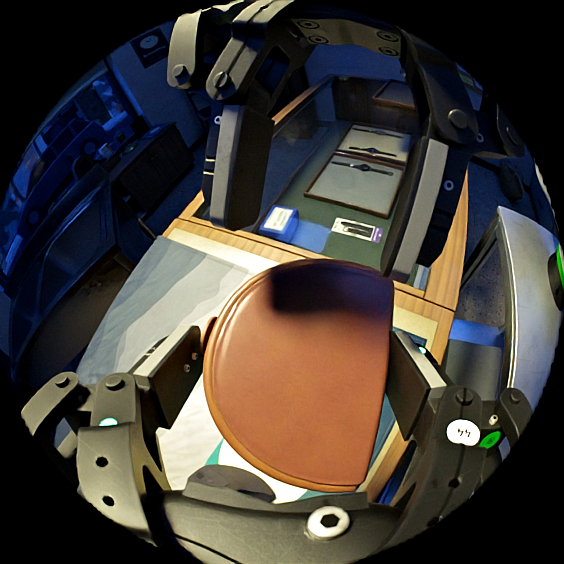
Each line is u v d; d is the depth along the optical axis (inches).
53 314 28.81
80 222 41.93
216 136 2.54
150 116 75.64
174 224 21.79
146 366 2.53
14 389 46.38
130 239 39.11
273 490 10.27
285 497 9.95
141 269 20.04
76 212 41.19
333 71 62.02
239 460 11.45
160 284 18.58
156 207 87.37
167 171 82.58
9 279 36.05
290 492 10.05
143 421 2.18
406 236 2.11
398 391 2.80
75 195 40.05
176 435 12.80
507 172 47.32
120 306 18.74
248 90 2.19
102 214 35.61
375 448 10.22
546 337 10.22
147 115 74.28
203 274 17.89
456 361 32.20
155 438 2.30
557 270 9.92
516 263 13.96
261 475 10.82
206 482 9.30
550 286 11.54
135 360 15.93
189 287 17.67
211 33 2.03
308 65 63.56
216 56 2.54
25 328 39.47
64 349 35.32
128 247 36.02
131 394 2.00
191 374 3.40
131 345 16.62
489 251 20.63
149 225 82.99
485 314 42.02
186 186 88.33
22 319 39.53
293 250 17.01
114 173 67.30
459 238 14.24
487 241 19.71
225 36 2.31
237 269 17.32
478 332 36.16
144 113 72.68
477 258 22.48
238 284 16.71
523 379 10.12
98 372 16.26
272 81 2.53
